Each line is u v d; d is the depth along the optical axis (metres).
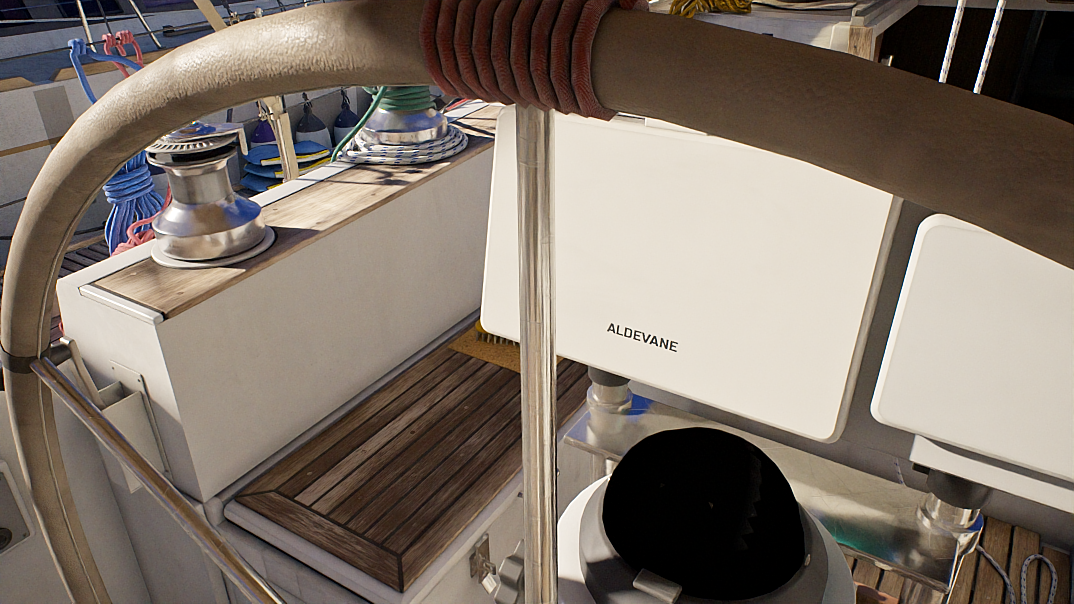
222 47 0.313
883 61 2.626
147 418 1.282
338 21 0.276
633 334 0.534
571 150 0.528
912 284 0.434
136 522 1.453
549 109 0.252
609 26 0.224
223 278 1.250
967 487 0.638
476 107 2.146
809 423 0.483
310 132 4.887
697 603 0.553
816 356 0.471
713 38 0.211
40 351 0.591
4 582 1.327
